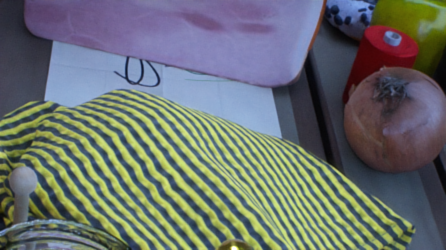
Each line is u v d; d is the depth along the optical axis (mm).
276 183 556
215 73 678
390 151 592
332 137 653
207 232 496
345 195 583
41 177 487
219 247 340
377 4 707
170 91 653
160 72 670
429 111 588
